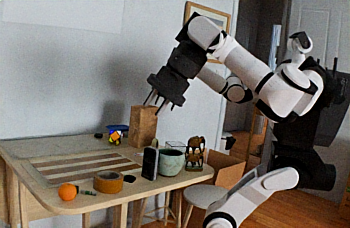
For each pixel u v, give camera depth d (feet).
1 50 4.422
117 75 6.099
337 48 9.408
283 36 10.890
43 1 4.722
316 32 9.879
